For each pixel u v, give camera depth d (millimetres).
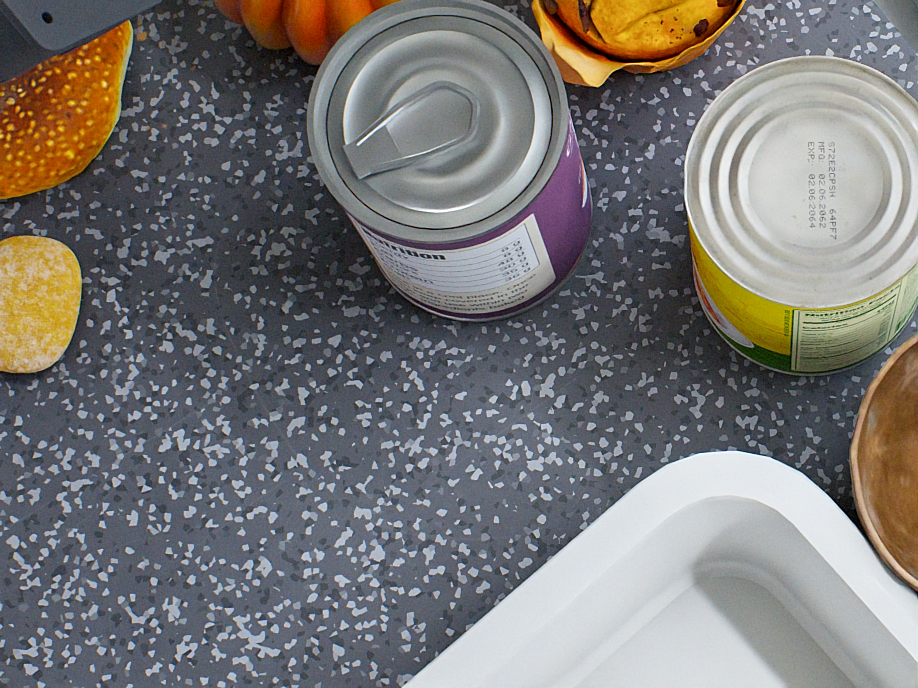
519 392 805
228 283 812
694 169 721
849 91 727
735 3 803
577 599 733
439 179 714
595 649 777
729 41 835
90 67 801
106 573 789
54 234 815
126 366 805
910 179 721
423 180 714
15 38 556
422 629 786
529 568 791
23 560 790
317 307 811
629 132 827
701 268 750
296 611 787
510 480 798
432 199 712
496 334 810
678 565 775
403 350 808
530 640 730
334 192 708
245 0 785
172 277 812
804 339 753
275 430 801
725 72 832
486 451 800
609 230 819
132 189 819
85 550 791
